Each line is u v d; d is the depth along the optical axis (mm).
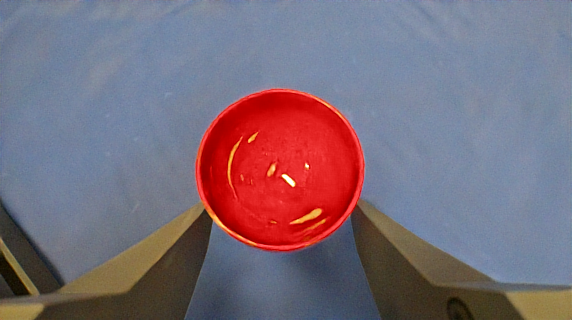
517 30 185
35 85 167
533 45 181
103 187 148
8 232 132
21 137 156
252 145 136
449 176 153
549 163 156
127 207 145
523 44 182
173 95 166
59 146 155
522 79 173
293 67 174
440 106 166
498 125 163
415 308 78
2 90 166
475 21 187
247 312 130
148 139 157
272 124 134
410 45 180
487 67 176
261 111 125
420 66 175
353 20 186
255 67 173
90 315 57
